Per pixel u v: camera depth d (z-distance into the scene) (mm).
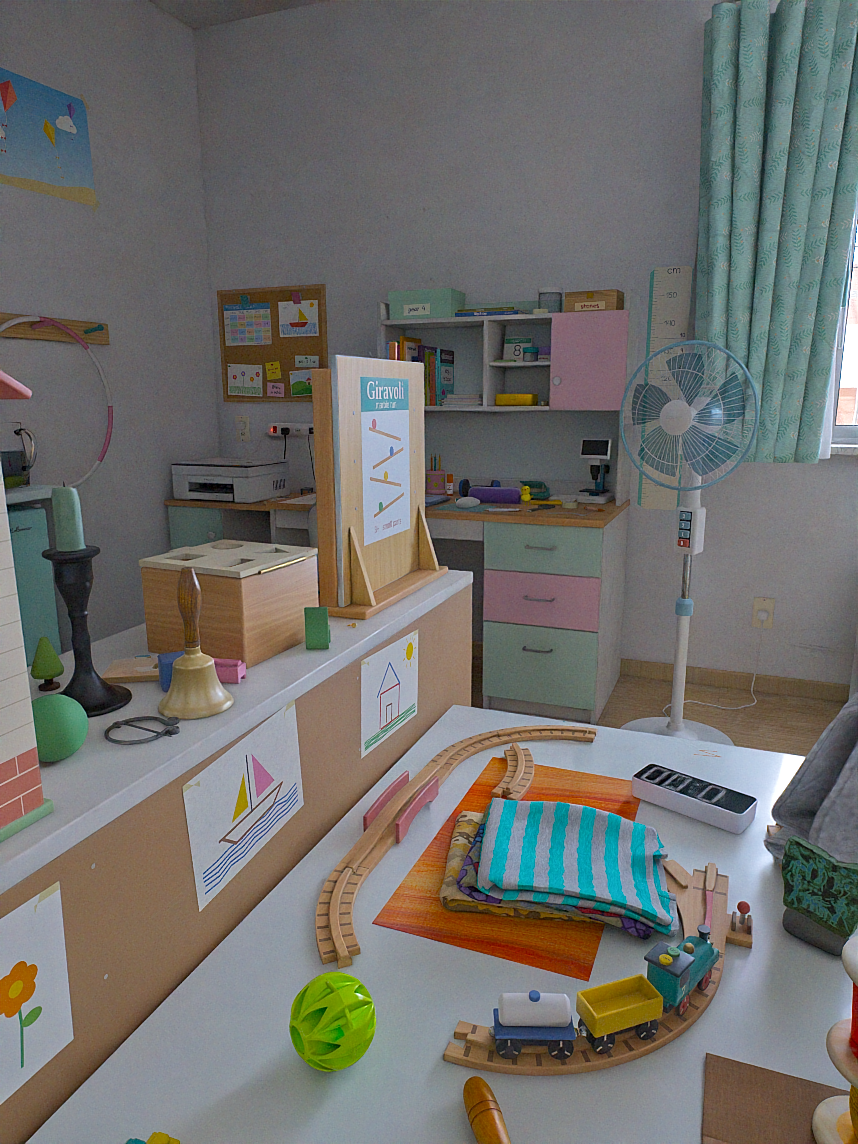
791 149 2369
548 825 975
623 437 2467
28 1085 627
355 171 3272
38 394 2825
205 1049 694
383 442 1331
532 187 3024
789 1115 624
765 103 2456
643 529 3139
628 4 2775
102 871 684
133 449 3281
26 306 2750
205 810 813
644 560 3163
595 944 823
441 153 3126
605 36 2823
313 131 3304
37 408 2826
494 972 784
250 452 3754
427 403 3176
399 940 831
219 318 3643
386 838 1002
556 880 864
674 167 2828
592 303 2831
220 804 836
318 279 3436
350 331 3431
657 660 3229
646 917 832
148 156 3226
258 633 1020
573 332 2812
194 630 865
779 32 2317
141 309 3259
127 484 3265
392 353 1389
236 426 3710
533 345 3123
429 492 3297
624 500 2992
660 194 2863
